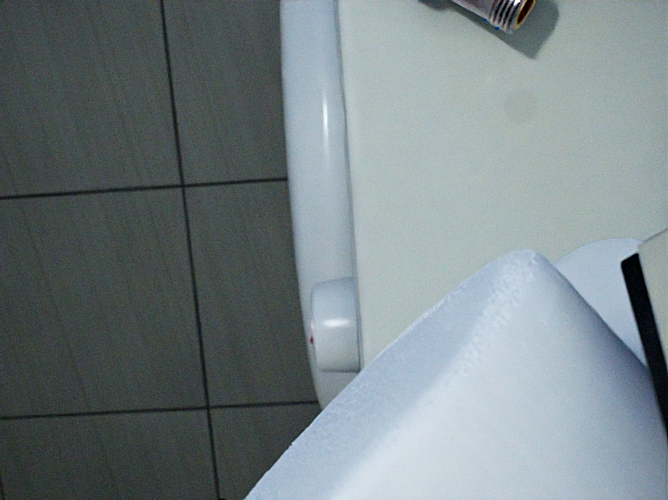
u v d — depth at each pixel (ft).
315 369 2.154
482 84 1.244
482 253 1.300
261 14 3.962
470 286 0.308
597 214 1.280
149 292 4.285
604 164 1.263
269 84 4.032
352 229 1.389
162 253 4.238
